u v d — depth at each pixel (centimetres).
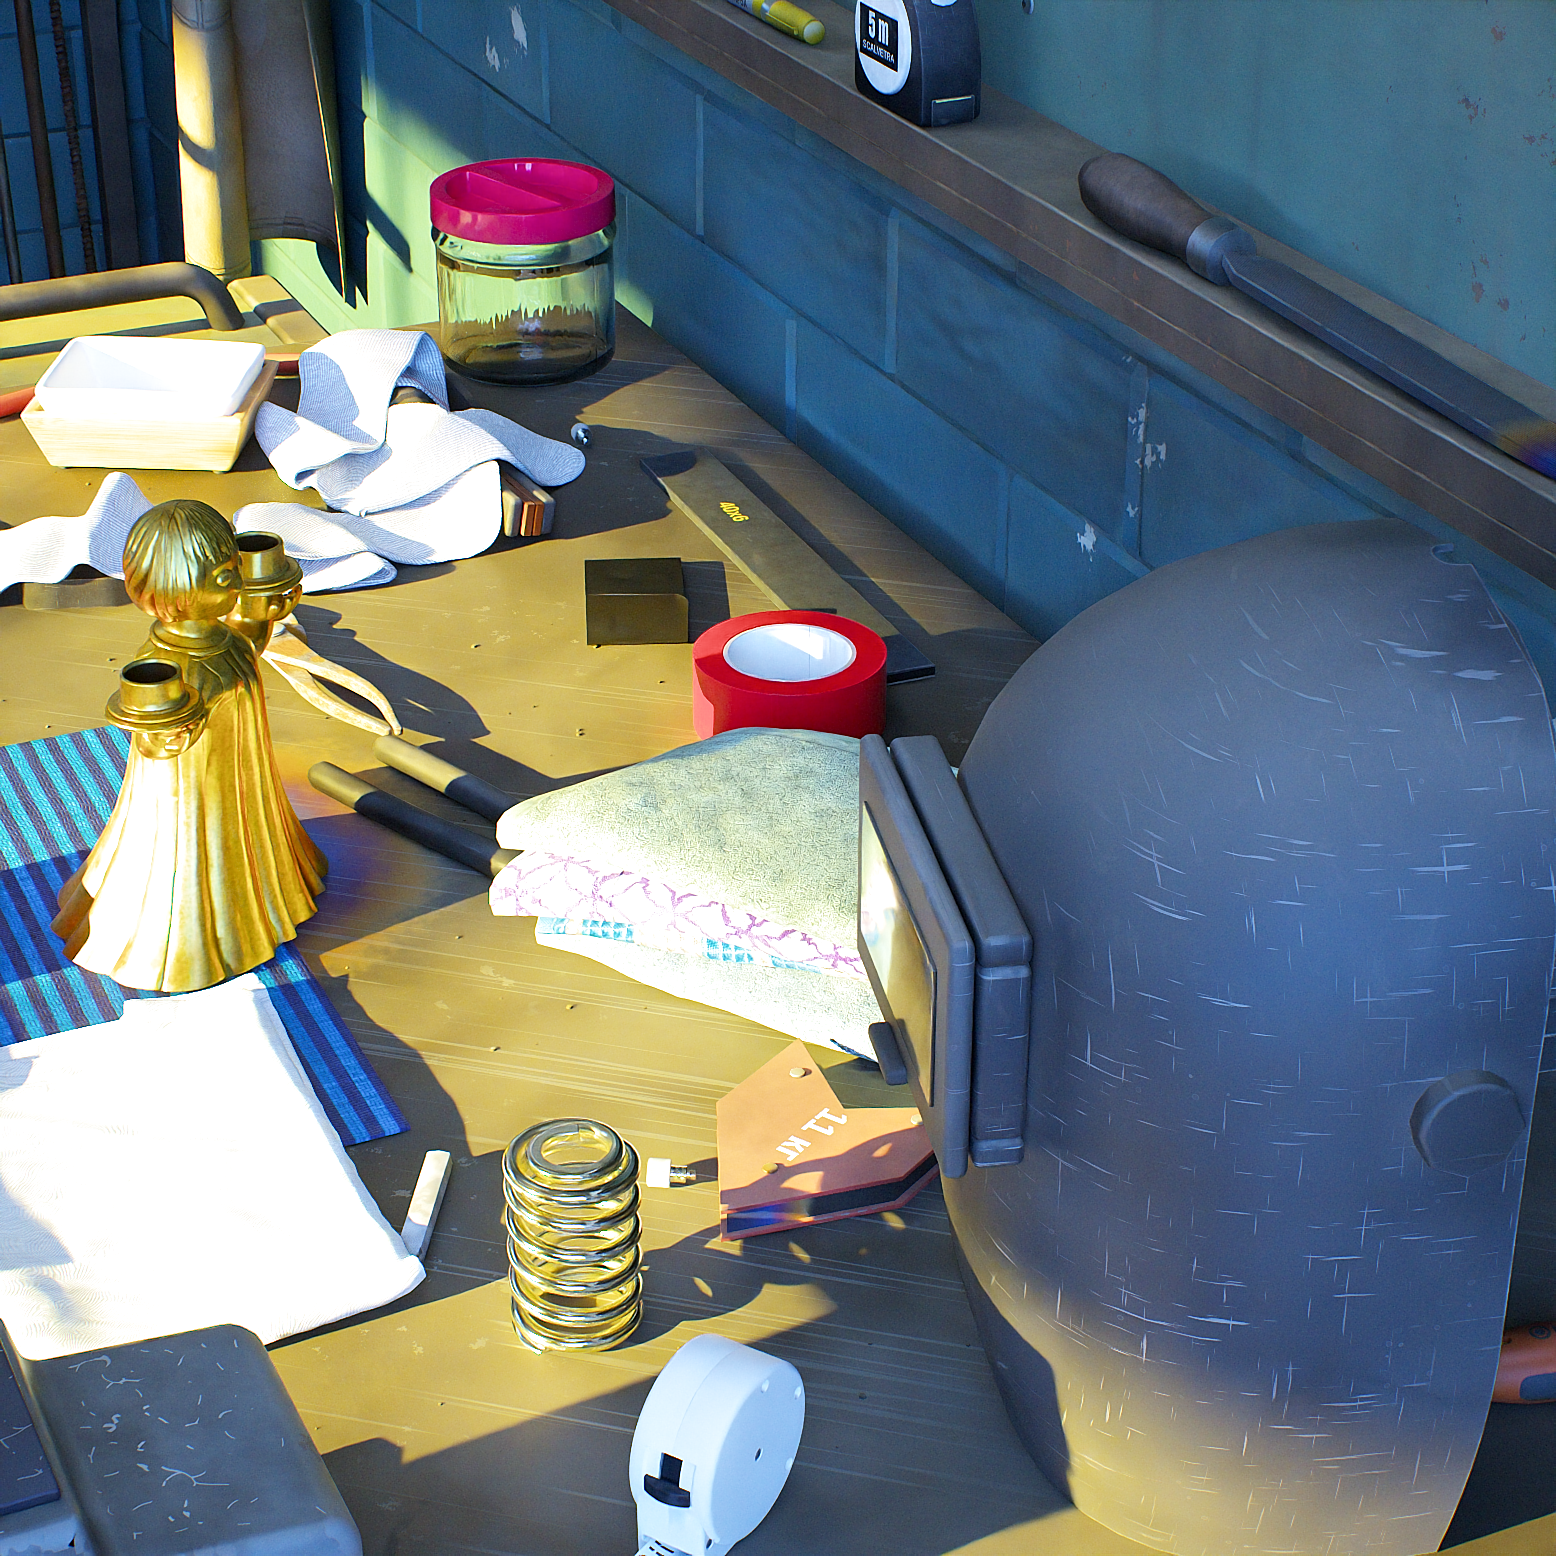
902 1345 109.2
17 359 203.7
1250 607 94.5
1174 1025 89.1
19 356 204.2
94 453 176.5
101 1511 86.4
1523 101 115.2
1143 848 90.1
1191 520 148.7
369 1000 128.8
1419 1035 88.4
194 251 260.5
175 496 174.3
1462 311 121.1
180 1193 114.8
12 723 150.3
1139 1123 90.9
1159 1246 92.4
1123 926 89.9
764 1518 101.5
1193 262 126.7
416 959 131.6
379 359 181.3
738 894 125.7
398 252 253.9
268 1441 89.7
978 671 155.3
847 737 138.8
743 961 127.9
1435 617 92.3
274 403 186.5
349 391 180.7
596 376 190.4
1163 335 123.7
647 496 174.4
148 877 129.5
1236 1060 88.8
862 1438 104.9
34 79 305.1
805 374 185.9
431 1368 108.1
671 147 197.4
